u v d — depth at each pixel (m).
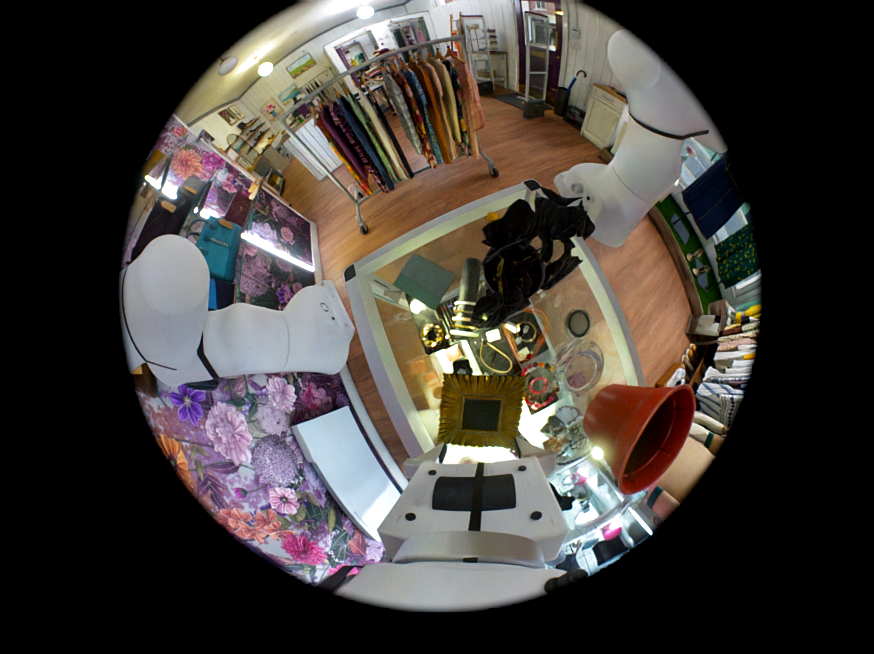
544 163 1.367
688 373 0.502
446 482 0.072
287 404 0.644
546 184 1.307
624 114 0.655
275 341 0.195
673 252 0.801
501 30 0.790
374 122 0.743
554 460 0.092
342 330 0.349
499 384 0.258
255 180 0.807
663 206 0.829
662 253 0.887
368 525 0.387
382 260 0.400
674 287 0.788
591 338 0.967
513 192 0.353
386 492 0.674
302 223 1.552
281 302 0.963
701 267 0.561
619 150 0.143
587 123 1.145
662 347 0.740
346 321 0.353
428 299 0.334
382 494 0.641
